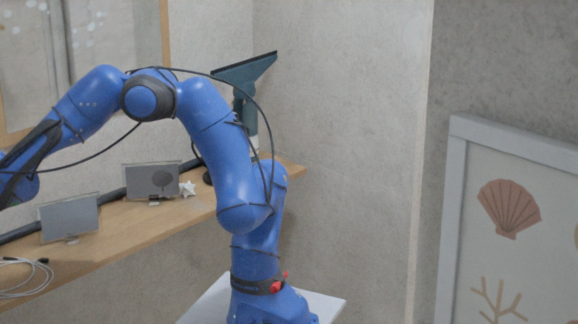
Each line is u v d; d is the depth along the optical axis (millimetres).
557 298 932
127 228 2611
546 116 910
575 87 879
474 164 952
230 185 2042
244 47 3052
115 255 2483
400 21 2629
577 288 912
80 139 2090
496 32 920
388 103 2751
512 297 970
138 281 3002
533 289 949
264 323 2189
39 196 2619
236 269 2173
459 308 1025
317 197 3085
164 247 3045
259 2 2995
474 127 932
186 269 3153
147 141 2858
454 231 991
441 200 1032
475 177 956
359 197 2951
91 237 2564
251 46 3075
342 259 3093
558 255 916
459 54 957
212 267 3249
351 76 2819
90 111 2056
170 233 2612
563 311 932
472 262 993
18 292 2310
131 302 3006
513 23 904
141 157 2858
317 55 2890
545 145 883
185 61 2878
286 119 3074
